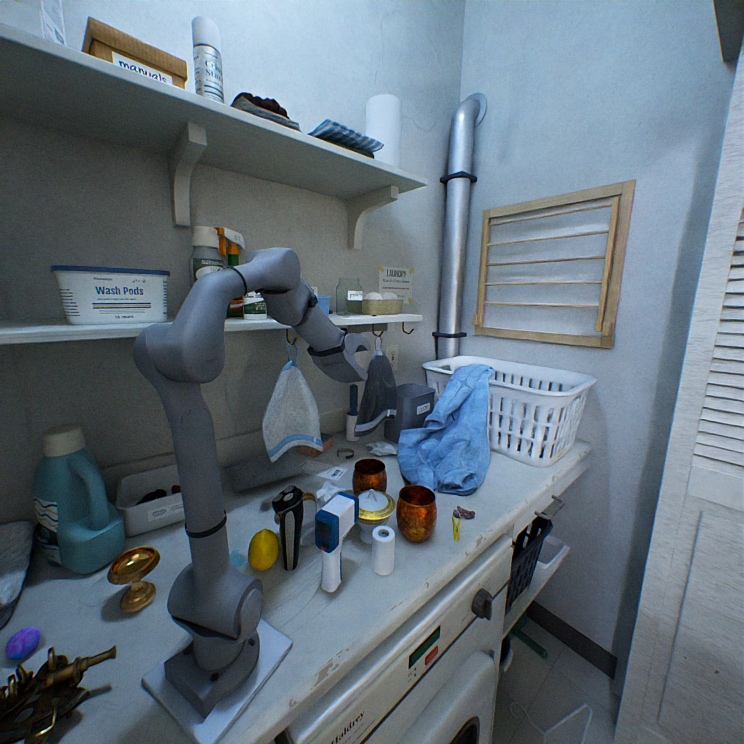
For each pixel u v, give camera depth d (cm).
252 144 75.7
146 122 66.5
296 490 63.4
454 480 87.9
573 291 122.5
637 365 110.2
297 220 107.6
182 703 42.2
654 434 108.6
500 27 133.1
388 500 72.5
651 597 95.3
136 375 85.1
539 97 124.8
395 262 138.3
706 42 91.5
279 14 95.1
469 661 73.8
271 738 42.0
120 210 78.4
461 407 105.2
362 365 134.6
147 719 41.4
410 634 57.7
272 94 97.0
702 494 85.4
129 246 80.5
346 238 120.8
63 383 76.2
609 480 119.7
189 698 41.9
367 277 129.8
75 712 42.0
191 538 41.0
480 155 144.9
